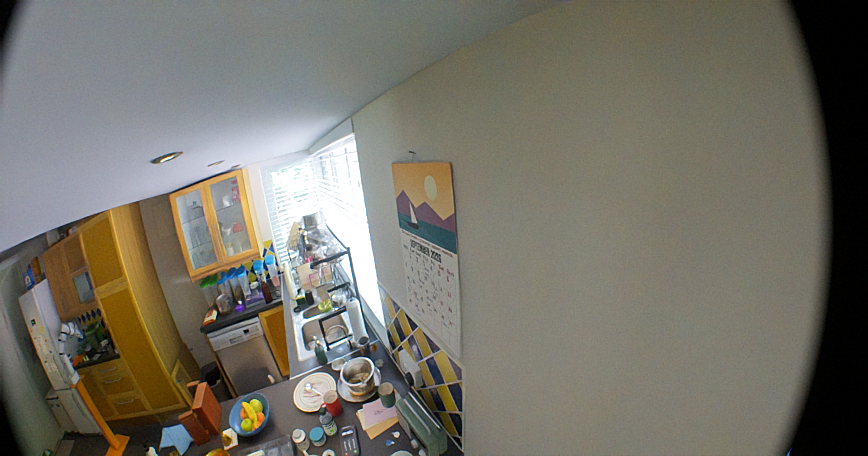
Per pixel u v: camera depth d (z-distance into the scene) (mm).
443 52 427
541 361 390
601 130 231
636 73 168
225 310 1878
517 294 426
